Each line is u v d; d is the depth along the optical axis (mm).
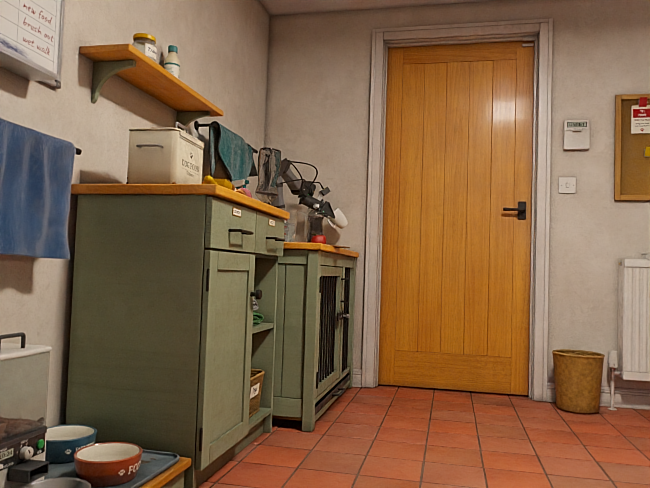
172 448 1592
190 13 2440
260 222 2012
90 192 1677
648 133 2971
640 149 2975
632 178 2976
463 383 3185
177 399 1597
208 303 1596
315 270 2316
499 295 3168
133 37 1885
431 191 3280
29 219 1406
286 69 3434
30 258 1545
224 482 1721
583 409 2752
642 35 3017
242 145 2749
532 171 3140
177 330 1607
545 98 3088
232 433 1796
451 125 3273
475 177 3231
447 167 3266
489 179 3214
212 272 1617
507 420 2584
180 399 1595
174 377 1602
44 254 1479
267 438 2184
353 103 3334
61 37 1622
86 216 1689
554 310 3039
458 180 3249
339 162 3334
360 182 3301
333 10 3378
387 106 3359
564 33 3102
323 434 2268
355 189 3305
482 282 3193
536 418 2640
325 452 2039
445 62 3301
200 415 1582
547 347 3019
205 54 2595
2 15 1416
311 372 2298
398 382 3262
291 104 3416
